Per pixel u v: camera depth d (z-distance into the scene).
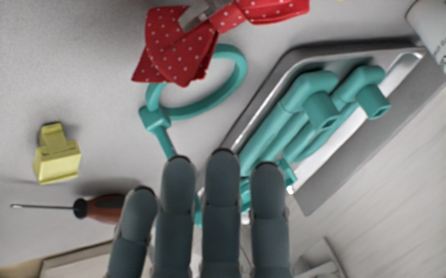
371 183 0.617
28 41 0.260
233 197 0.211
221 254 0.212
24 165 0.359
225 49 0.346
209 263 0.213
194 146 0.466
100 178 0.433
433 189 0.545
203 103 0.399
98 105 0.342
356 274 0.657
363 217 0.635
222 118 0.445
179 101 0.388
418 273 0.574
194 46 0.265
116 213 0.453
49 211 0.441
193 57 0.263
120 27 0.287
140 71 0.279
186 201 0.203
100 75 0.316
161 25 0.276
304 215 0.704
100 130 0.370
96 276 3.178
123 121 0.375
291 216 0.744
